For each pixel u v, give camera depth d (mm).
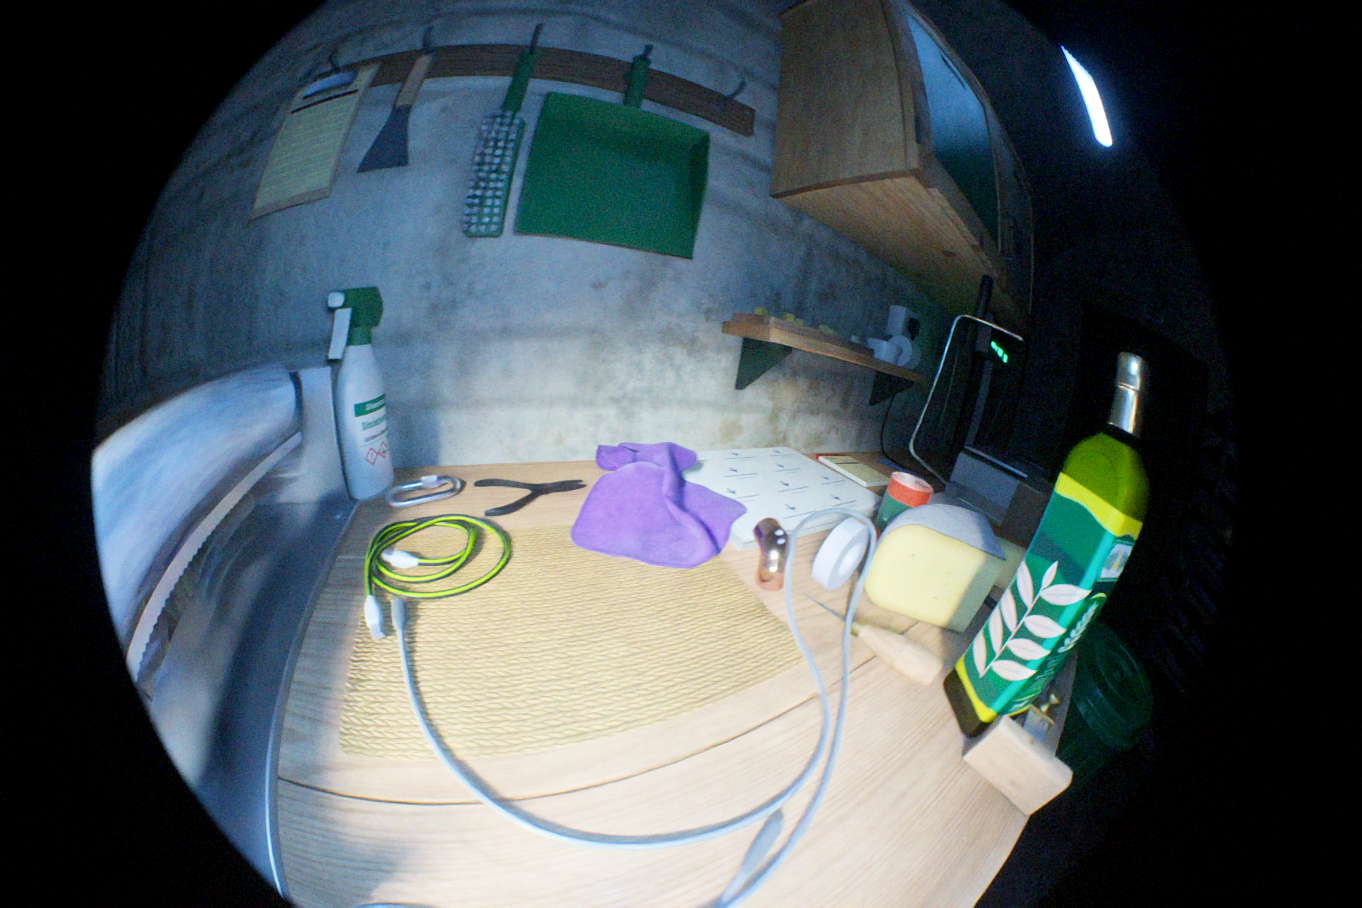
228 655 82
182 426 65
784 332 494
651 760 157
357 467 312
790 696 206
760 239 557
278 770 53
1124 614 831
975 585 240
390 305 367
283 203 175
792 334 502
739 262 559
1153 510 730
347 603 198
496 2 157
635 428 604
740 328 545
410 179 299
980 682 154
